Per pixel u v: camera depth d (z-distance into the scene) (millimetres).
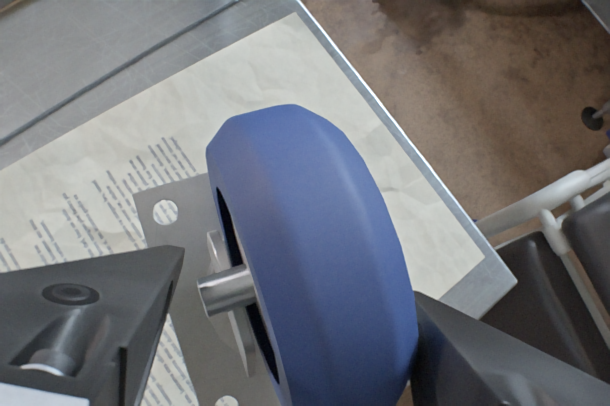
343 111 371
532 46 1500
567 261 769
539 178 1362
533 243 758
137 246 311
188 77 352
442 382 89
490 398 72
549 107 1444
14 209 300
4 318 60
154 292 81
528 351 92
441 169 1300
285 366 90
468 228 366
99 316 69
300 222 87
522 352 91
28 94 319
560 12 1575
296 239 86
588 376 85
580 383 81
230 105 352
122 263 91
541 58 1494
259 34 374
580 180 749
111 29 345
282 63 371
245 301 117
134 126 333
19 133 315
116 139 327
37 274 76
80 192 313
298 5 391
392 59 1368
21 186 305
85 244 304
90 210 311
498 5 1519
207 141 341
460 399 81
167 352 297
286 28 381
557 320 739
